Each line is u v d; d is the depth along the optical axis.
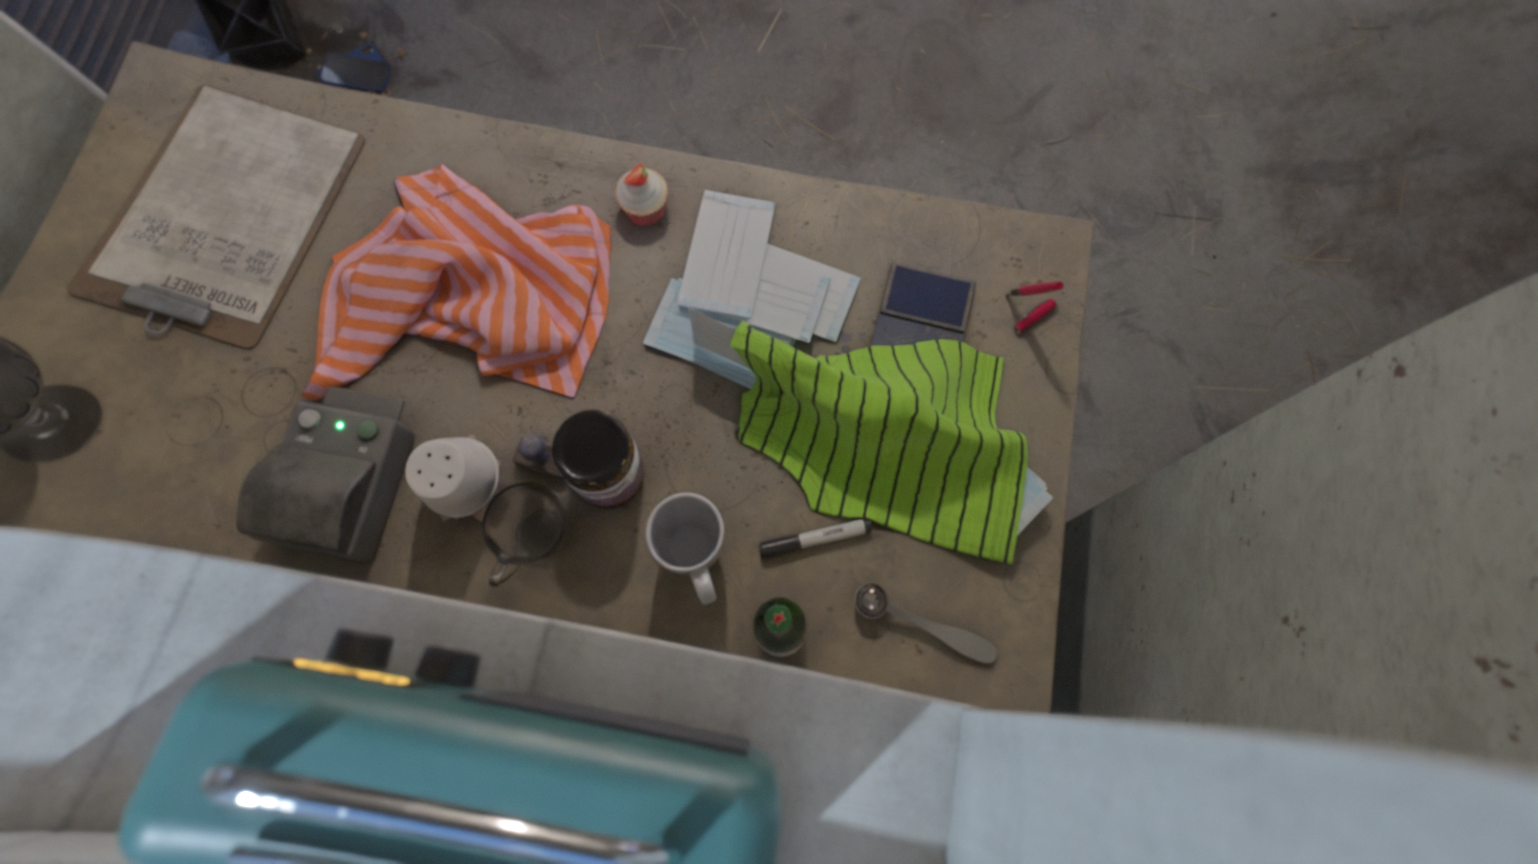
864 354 1.090
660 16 2.187
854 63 2.149
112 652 0.481
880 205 1.185
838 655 1.010
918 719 0.470
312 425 1.020
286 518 0.959
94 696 0.475
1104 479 1.842
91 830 0.458
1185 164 2.065
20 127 1.182
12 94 1.172
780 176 1.198
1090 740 0.283
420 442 1.085
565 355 1.115
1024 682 1.002
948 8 2.195
